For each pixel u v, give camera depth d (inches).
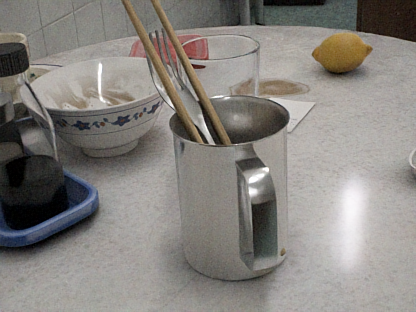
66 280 17.14
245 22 141.46
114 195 21.27
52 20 71.89
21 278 17.39
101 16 84.08
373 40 35.21
